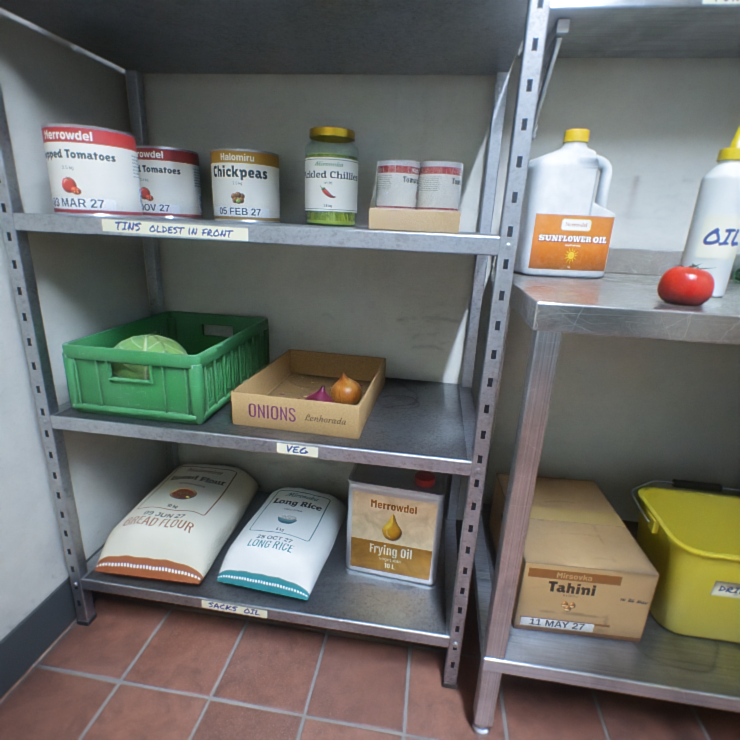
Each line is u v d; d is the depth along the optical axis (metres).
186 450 1.480
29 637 1.011
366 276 1.227
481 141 1.092
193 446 1.471
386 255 1.203
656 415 1.225
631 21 0.826
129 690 0.983
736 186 0.697
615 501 1.316
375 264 1.215
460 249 0.740
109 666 1.034
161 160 1.028
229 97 1.144
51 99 0.957
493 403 0.807
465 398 1.162
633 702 1.007
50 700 0.957
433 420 1.022
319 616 1.017
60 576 1.096
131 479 1.335
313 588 1.093
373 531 1.092
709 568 0.855
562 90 1.037
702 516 1.041
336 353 1.305
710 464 1.243
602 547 0.920
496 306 0.757
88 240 1.092
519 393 1.262
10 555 0.955
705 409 1.202
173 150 1.033
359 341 1.285
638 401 1.221
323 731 0.921
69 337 1.060
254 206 1.039
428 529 1.057
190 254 1.281
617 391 1.221
